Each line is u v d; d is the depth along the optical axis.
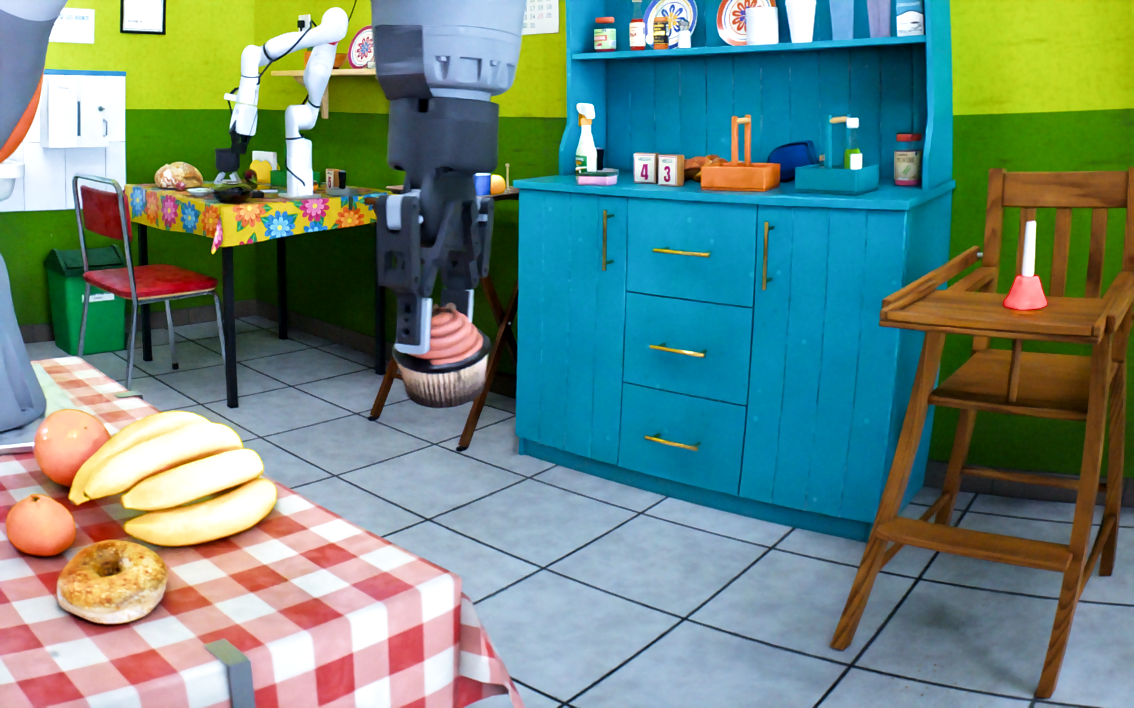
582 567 1.869
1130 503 1.546
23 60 0.933
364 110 3.931
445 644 0.634
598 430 2.397
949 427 2.004
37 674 0.461
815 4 2.444
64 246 3.847
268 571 0.652
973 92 2.086
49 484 0.784
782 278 2.040
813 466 1.899
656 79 2.840
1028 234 1.260
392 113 0.624
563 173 2.814
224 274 3.100
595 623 1.606
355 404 3.138
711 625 1.538
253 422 2.914
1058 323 1.065
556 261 2.570
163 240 4.181
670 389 2.240
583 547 1.974
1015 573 1.445
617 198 2.431
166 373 3.416
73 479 0.761
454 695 0.636
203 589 0.613
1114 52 1.792
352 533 0.731
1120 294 1.117
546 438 2.533
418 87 0.606
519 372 2.636
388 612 0.602
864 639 1.364
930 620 1.367
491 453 2.649
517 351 2.650
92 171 3.969
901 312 1.284
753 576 1.721
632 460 2.299
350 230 3.955
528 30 3.272
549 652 1.505
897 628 1.373
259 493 0.746
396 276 0.563
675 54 2.590
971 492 1.907
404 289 0.565
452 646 0.640
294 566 0.664
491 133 0.614
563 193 2.572
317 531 0.733
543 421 2.548
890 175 2.231
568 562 1.900
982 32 2.077
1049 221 1.885
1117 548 1.385
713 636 1.493
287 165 3.373
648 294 2.334
